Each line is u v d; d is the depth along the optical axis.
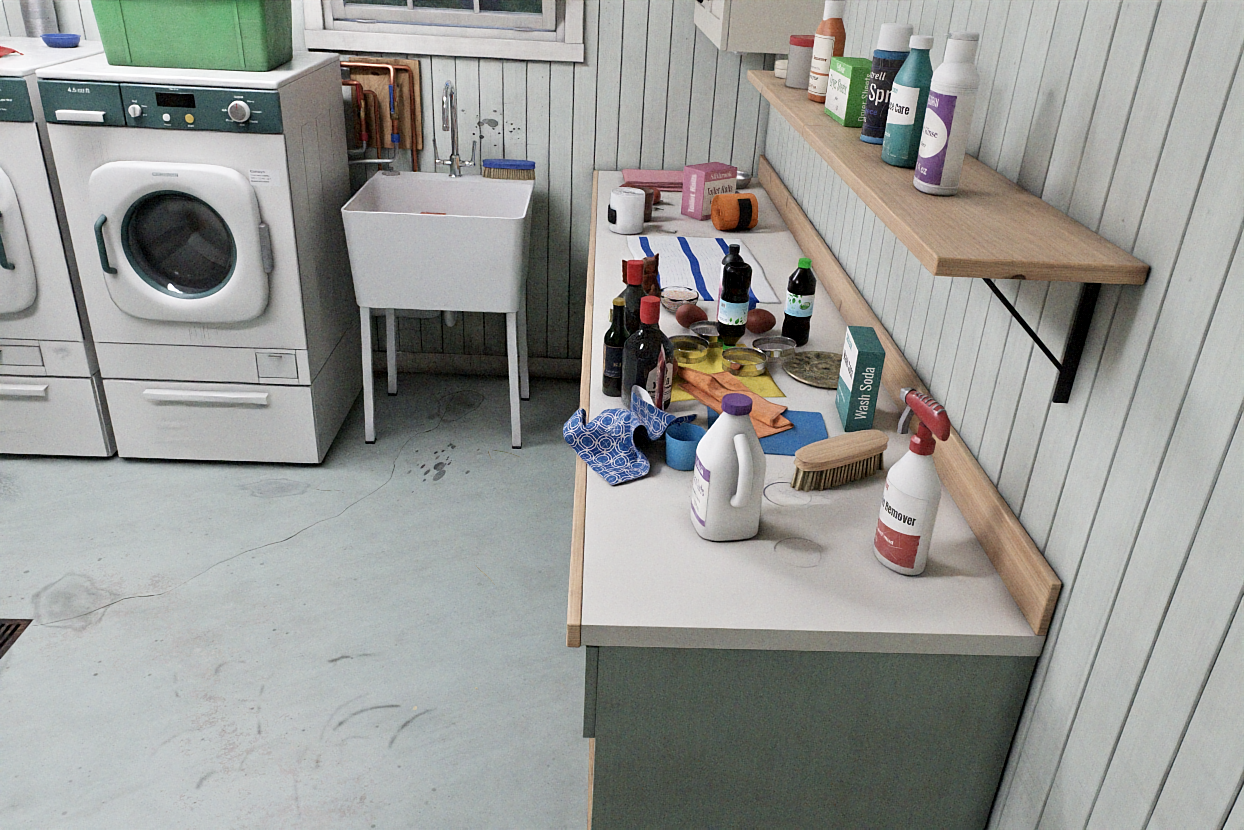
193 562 2.846
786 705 1.368
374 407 3.506
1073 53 1.307
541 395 3.982
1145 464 1.104
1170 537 1.052
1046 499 1.340
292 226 2.962
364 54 3.539
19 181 2.880
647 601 1.344
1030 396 1.400
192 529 2.997
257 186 2.903
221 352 3.145
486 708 2.377
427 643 2.579
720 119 3.673
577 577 1.384
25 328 3.090
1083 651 1.227
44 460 3.320
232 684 2.406
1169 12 1.089
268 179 2.894
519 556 2.957
